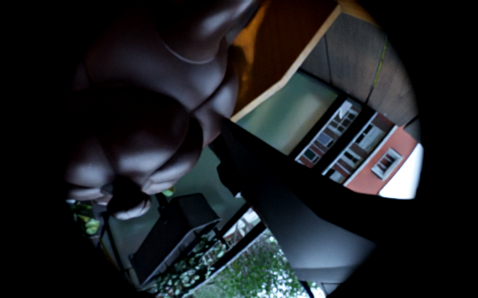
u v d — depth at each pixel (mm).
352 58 310
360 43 252
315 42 177
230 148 76
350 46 281
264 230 567
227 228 667
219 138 313
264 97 201
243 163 68
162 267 721
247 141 62
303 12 178
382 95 340
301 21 178
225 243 639
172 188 184
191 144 55
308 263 53
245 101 205
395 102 318
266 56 198
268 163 54
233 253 617
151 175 51
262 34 206
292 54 179
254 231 585
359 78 357
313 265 51
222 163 284
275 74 187
